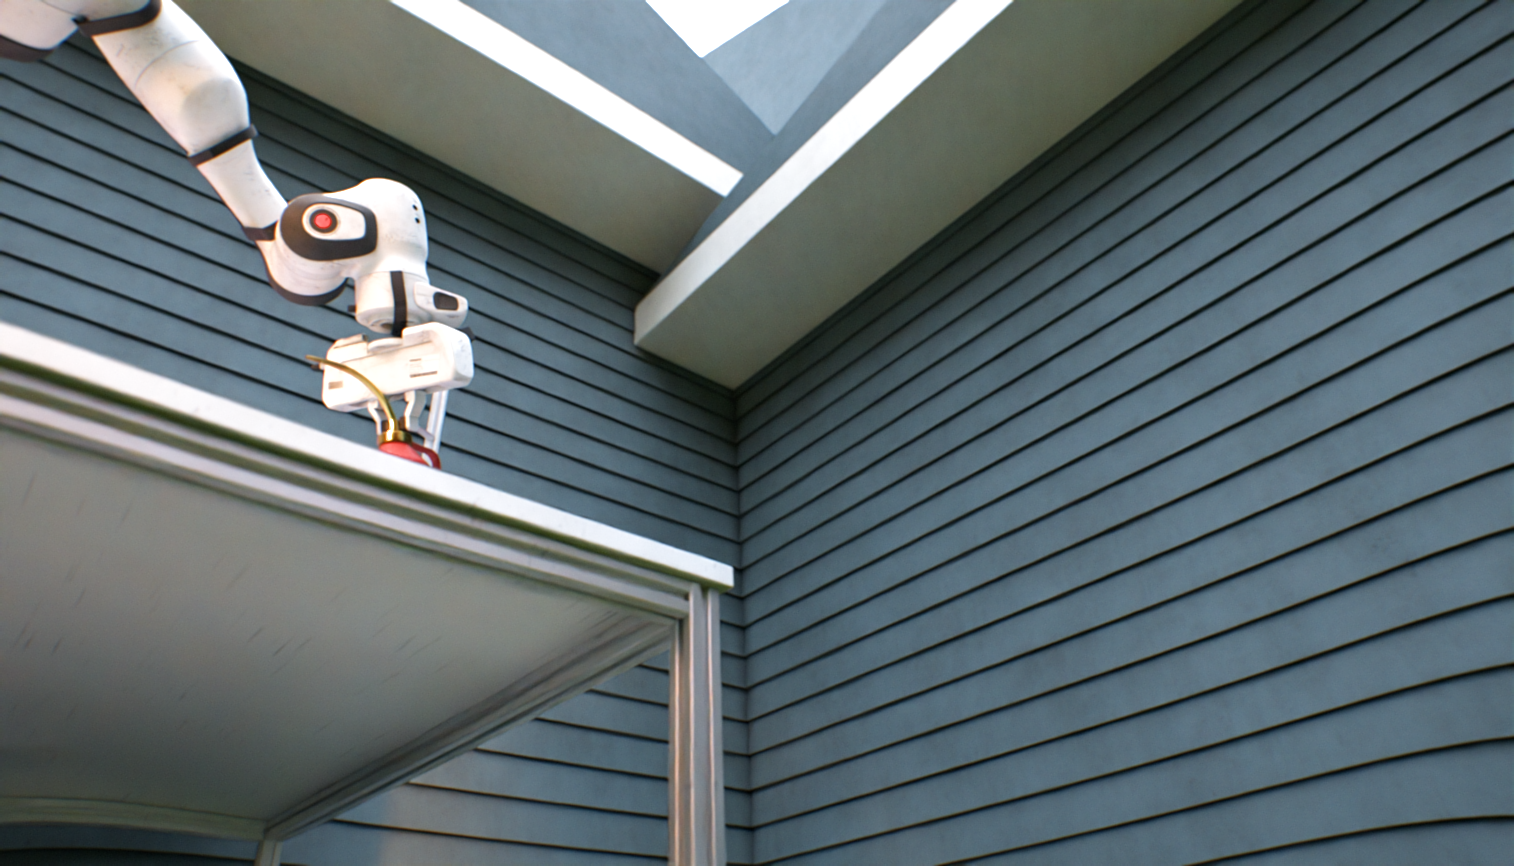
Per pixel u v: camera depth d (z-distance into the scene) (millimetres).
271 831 1612
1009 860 2052
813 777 2598
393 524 705
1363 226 1887
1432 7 1927
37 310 2083
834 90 2826
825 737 2611
